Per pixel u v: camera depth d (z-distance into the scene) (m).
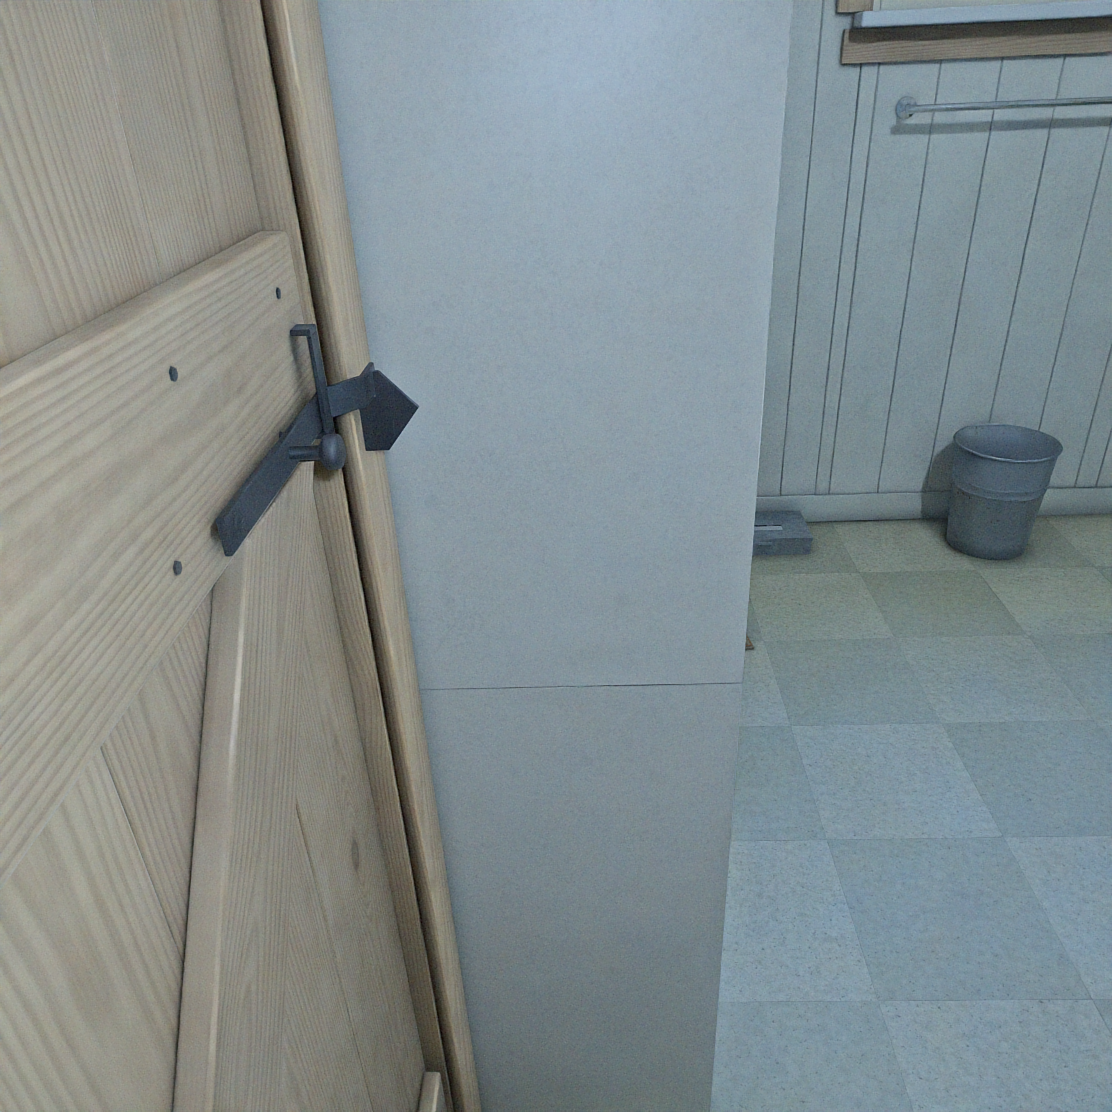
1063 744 1.738
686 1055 1.059
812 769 1.705
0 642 0.257
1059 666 1.955
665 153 0.579
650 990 1.000
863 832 1.563
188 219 0.428
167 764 0.394
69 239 0.329
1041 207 2.177
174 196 0.414
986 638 2.057
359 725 0.718
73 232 0.332
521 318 0.633
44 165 0.315
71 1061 0.317
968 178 2.149
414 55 0.554
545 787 0.853
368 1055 0.714
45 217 0.315
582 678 0.788
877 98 2.068
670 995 1.004
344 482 0.619
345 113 0.571
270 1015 0.459
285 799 0.490
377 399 0.593
